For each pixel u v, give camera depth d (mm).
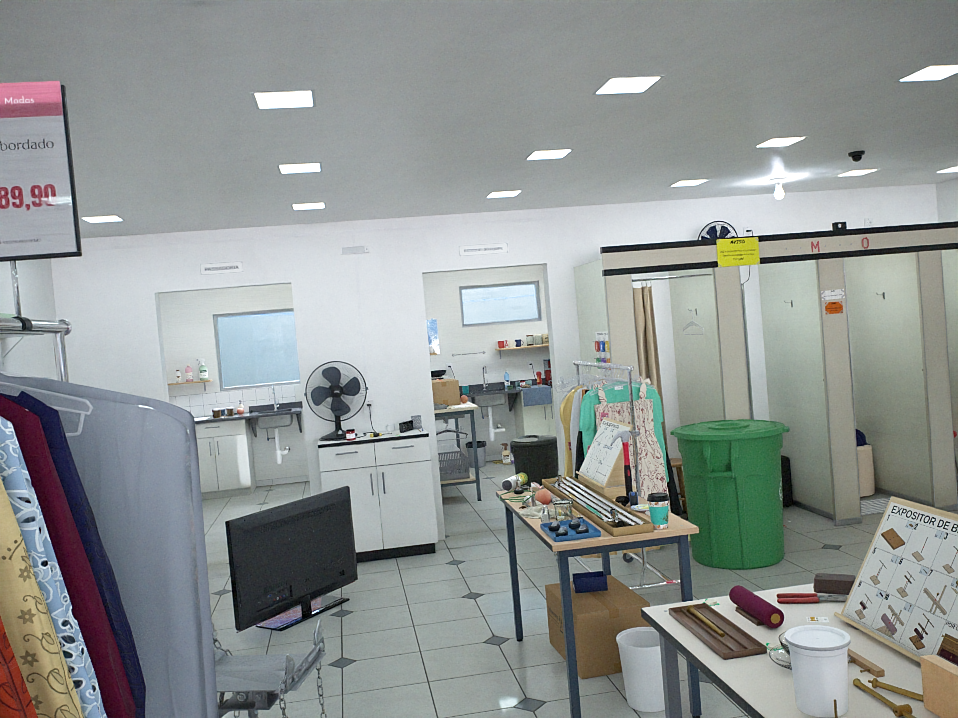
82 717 866
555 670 4049
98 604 1000
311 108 3326
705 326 6402
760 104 3900
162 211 5419
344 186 5091
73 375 6310
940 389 6270
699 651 1981
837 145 5124
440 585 5559
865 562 2094
